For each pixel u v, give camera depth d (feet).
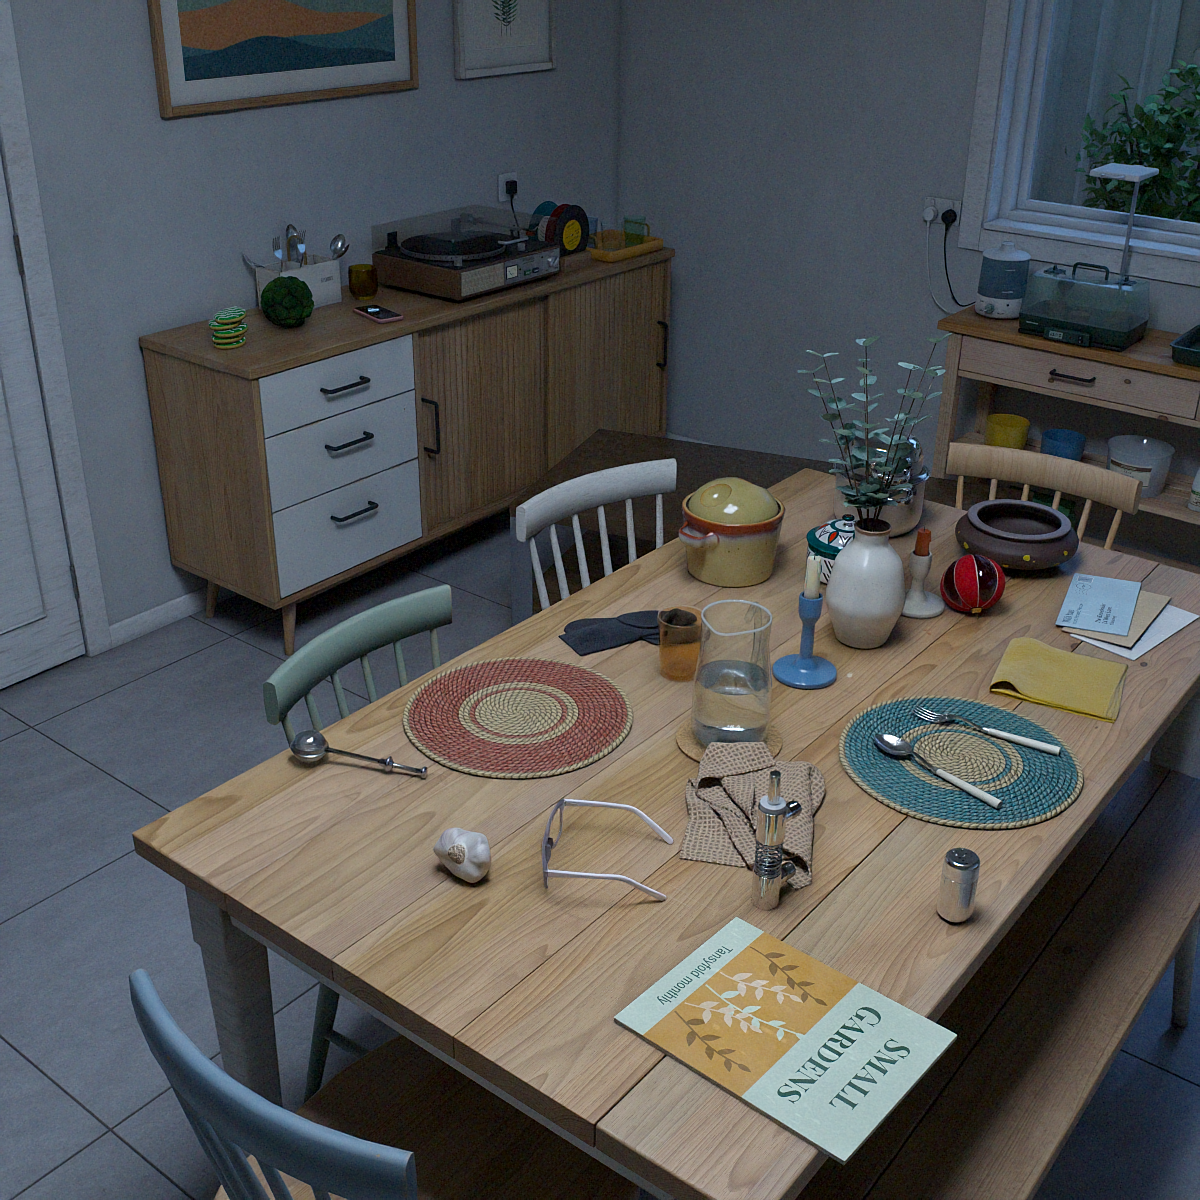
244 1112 4.029
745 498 7.396
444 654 11.903
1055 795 5.770
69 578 11.422
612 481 8.651
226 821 5.553
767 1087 4.302
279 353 10.826
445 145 13.388
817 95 13.792
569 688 6.505
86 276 10.742
